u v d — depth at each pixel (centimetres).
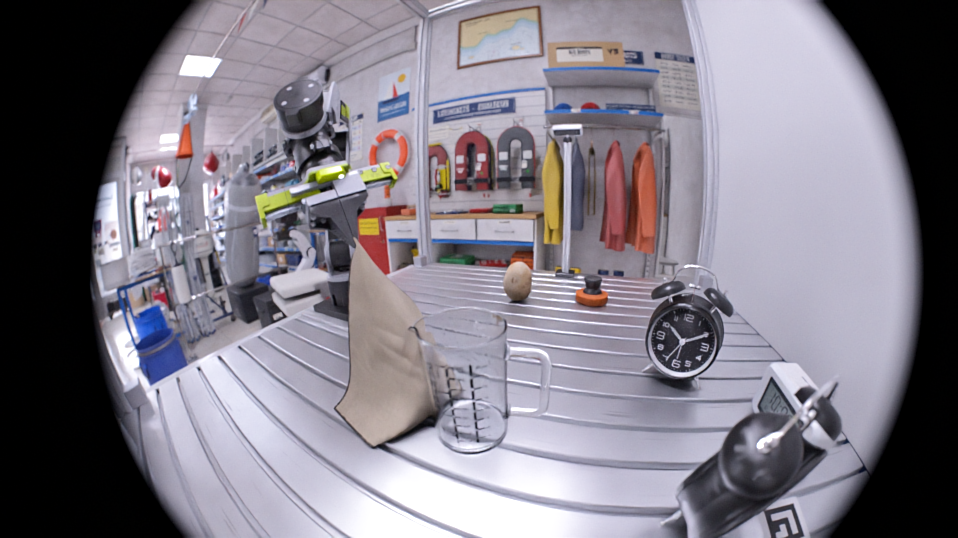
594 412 28.6
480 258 272.4
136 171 158.0
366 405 26.9
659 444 22.3
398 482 19.0
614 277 82.5
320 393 29.5
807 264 26.7
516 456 23.1
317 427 23.7
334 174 25.8
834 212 19.4
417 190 94.6
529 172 217.9
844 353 16.0
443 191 260.9
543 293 69.5
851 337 15.2
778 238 35.5
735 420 22.3
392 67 245.0
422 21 74.7
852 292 16.0
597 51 160.2
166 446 10.2
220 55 130.3
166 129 184.5
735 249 54.1
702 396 27.9
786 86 23.8
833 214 19.7
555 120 203.9
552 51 169.2
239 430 19.9
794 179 28.6
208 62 126.0
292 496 15.0
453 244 275.5
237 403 23.0
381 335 26.7
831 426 6.3
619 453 22.2
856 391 12.0
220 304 189.8
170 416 14.4
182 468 9.6
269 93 283.0
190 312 137.3
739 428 9.5
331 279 52.1
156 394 15.9
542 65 204.8
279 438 20.3
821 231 22.9
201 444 14.2
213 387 23.9
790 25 15.1
